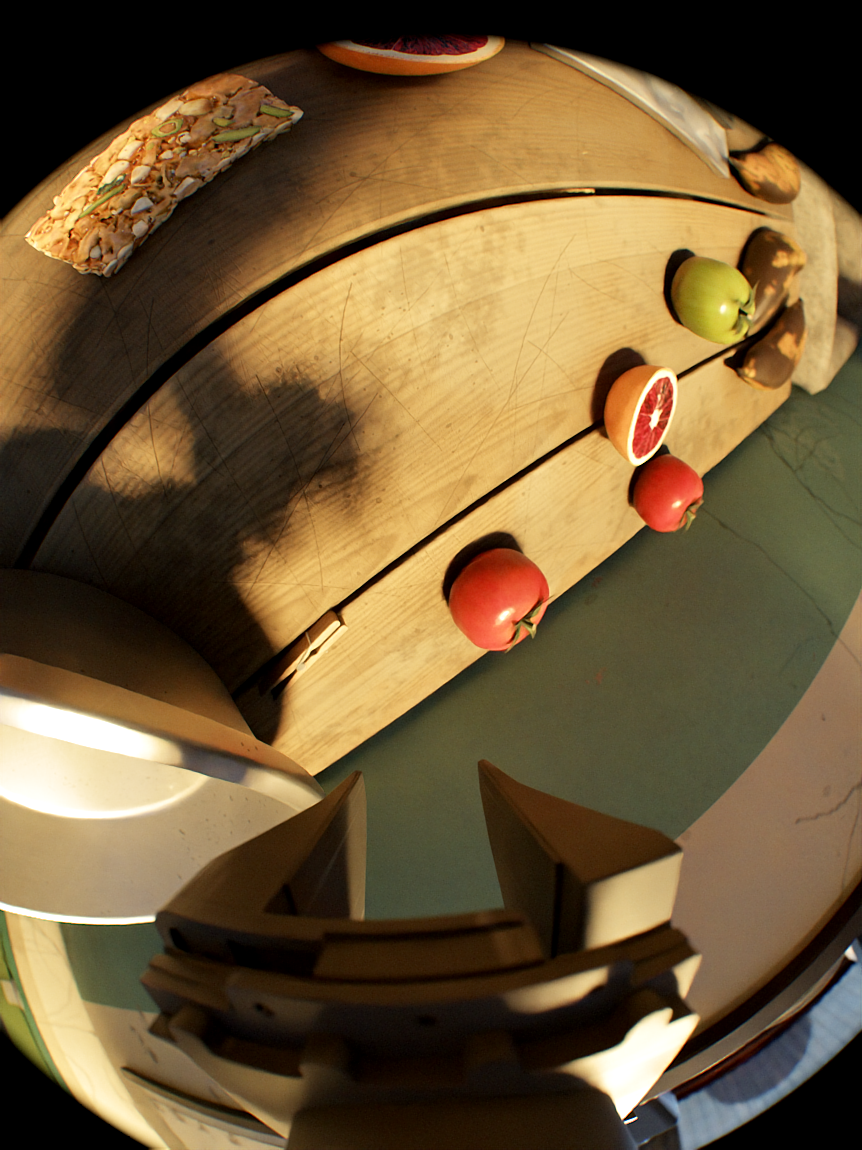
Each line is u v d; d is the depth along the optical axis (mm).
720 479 333
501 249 103
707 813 213
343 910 72
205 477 124
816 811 162
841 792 154
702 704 253
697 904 180
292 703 249
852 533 227
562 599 350
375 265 94
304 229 71
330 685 257
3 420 51
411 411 150
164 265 57
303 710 261
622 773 258
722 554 299
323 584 195
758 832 183
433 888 268
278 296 89
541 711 309
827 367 246
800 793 177
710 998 124
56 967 278
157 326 73
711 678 259
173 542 134
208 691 143
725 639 266
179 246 54
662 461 237
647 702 275
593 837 58
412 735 344
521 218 91
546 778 281
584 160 63
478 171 68
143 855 215
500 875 92
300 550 173
